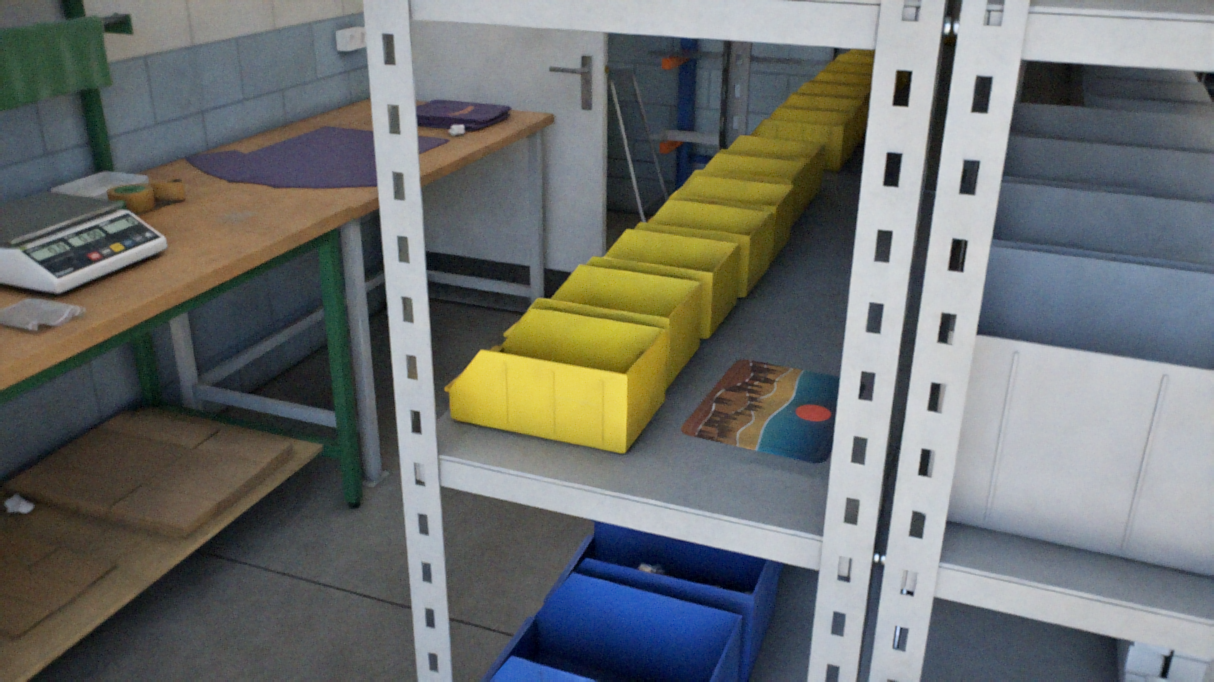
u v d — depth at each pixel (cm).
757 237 122.6
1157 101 167.7
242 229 259.1
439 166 323.5
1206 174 124.6
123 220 237.7
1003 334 94.5
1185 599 72.4
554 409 89.9
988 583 75.3
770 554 81.0
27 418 290.6
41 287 216.1
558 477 86.0
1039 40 61.1
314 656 252.6
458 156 335.0
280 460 292.9
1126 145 128.5
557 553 291.7
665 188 561.5
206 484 277.2
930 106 64.3
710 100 541.8
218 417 318.9
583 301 111.6
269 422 358.4
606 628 117.8
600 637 118.6
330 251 278.0
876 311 119.4
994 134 63.6
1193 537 73.9
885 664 80.6
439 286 457.6
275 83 364.8
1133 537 75.5
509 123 379.1
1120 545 76.1
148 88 312.4
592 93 399.4
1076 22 60.1
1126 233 108.8
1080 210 109.6
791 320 116.7
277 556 289.0
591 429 89.4
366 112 393.3
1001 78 62.3
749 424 94.5
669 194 569.2
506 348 101.8
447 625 95.9
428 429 88.0
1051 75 260.9
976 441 77.2
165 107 319.8
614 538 135.2
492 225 436.8
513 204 429.5
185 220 265.1
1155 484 73.5
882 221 67.9
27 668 218.7
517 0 71.5
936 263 67.7
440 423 94.2
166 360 336.7
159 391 325.8
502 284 424.5
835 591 79.7
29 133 277.2
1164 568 75.7
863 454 90.0
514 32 401.5
